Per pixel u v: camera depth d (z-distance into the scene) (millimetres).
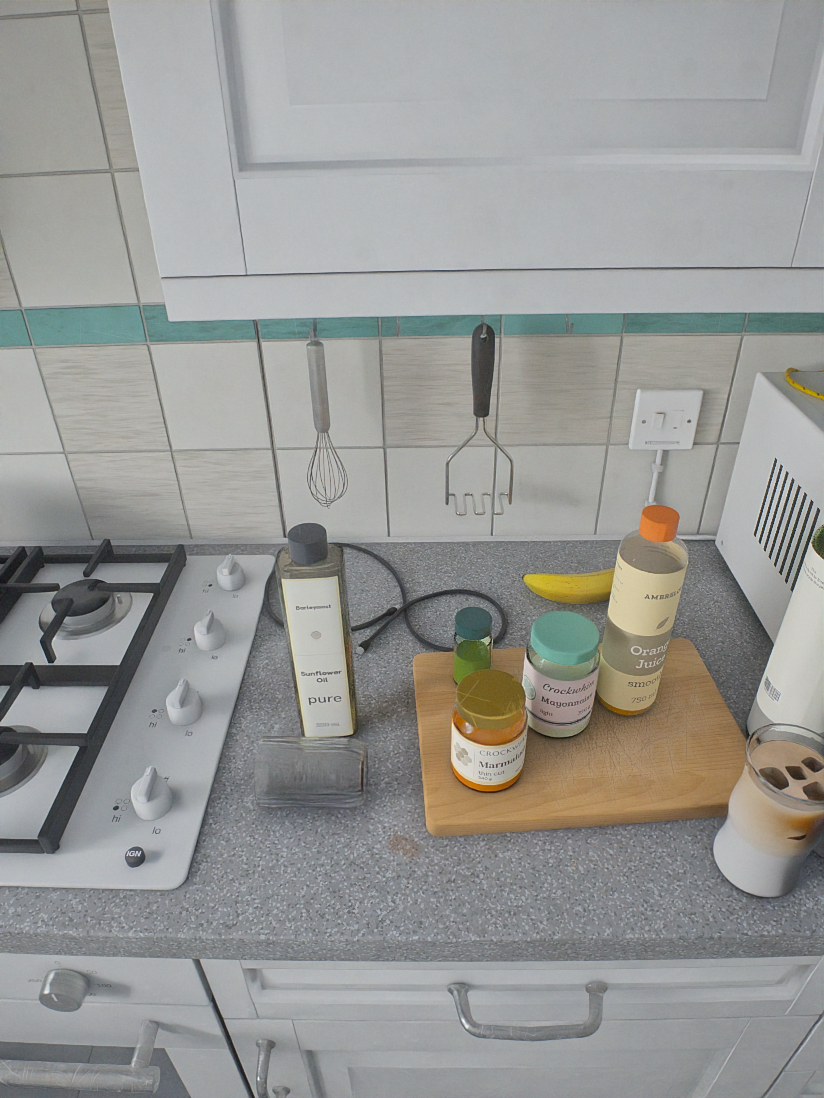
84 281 879
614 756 716
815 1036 725
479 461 1010
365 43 483
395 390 954
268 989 691
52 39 738
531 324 902
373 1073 786
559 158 525
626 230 546
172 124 510
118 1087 664
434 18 474
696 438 985
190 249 558
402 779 727
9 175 814
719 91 494
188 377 947
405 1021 710
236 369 940
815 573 619
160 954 615
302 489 1039
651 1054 761
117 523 1075
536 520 1062
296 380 948
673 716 757
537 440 991
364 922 605
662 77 491
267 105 507
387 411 970
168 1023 715
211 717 792
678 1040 729
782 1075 783
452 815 665
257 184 532
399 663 865
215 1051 751
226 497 1048
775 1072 777
